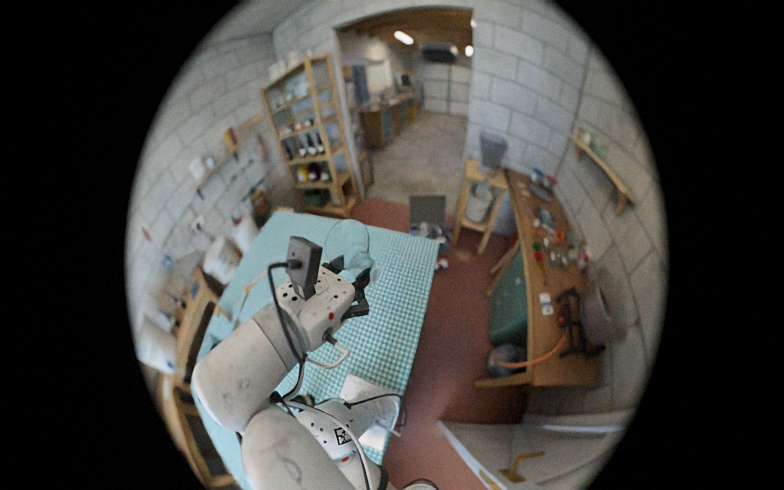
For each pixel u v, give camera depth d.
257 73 0.781
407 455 0.833
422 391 1.119
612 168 0.310
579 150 0.604
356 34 1.725
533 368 0.464
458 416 0.970
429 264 0.719
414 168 2.880
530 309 0.658
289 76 1.005
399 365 0.513
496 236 1.894
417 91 5.527
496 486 0.154
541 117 0.785
